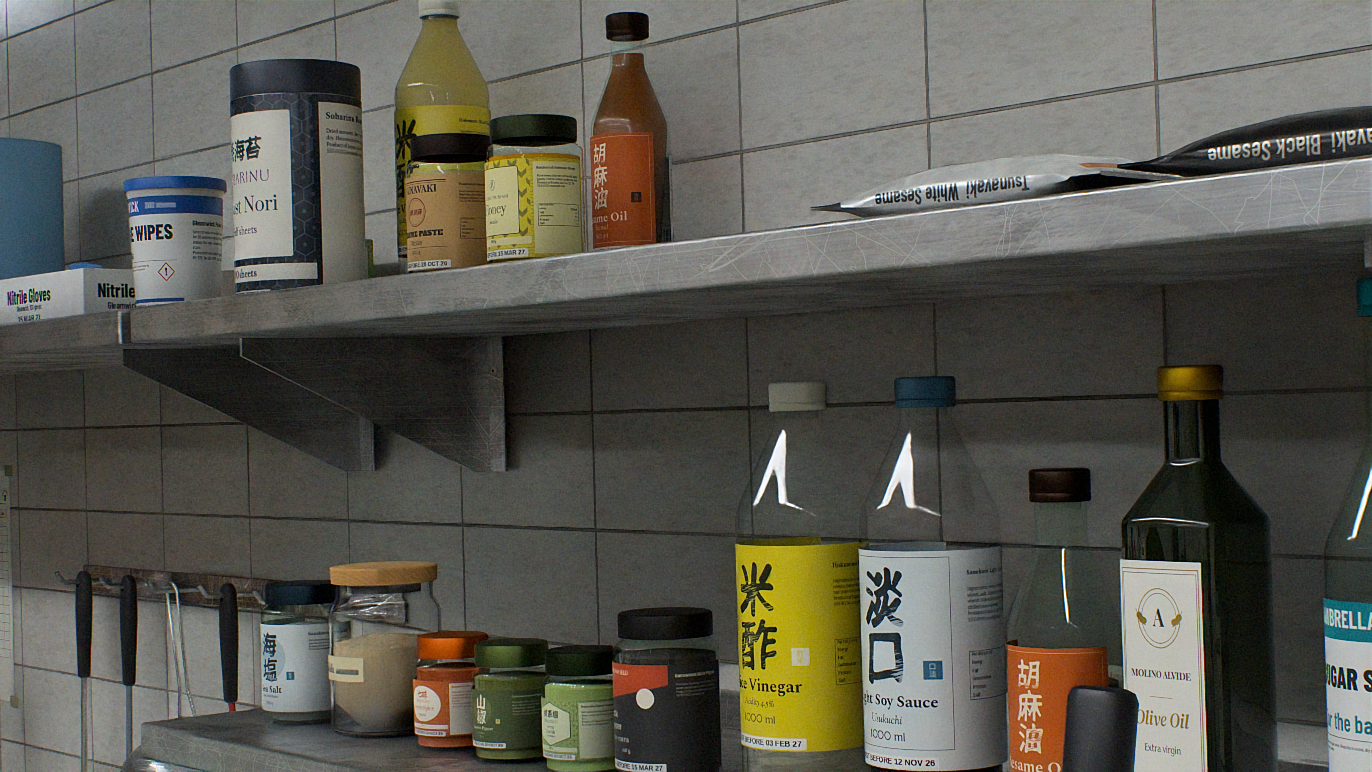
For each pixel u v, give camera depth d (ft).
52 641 8.828
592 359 6.050
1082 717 2.777
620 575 5.966
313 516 7.226
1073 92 4.725
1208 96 4.454
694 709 4.673
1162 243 3.320
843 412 5.286
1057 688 3.836
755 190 5.521
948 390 4.152
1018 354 4.855
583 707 4.874
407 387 6.200
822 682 4.329
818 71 5.338
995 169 3.941
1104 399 4.671
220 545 7.724
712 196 5.650
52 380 8.795
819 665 4.328
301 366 5.981
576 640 6.123
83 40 8.533
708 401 5.672
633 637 4.700
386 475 6.876
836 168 5.294
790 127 5.418
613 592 5.991
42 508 8.886
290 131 5.878
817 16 5.339
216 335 5.660
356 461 6.921
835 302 4.857
